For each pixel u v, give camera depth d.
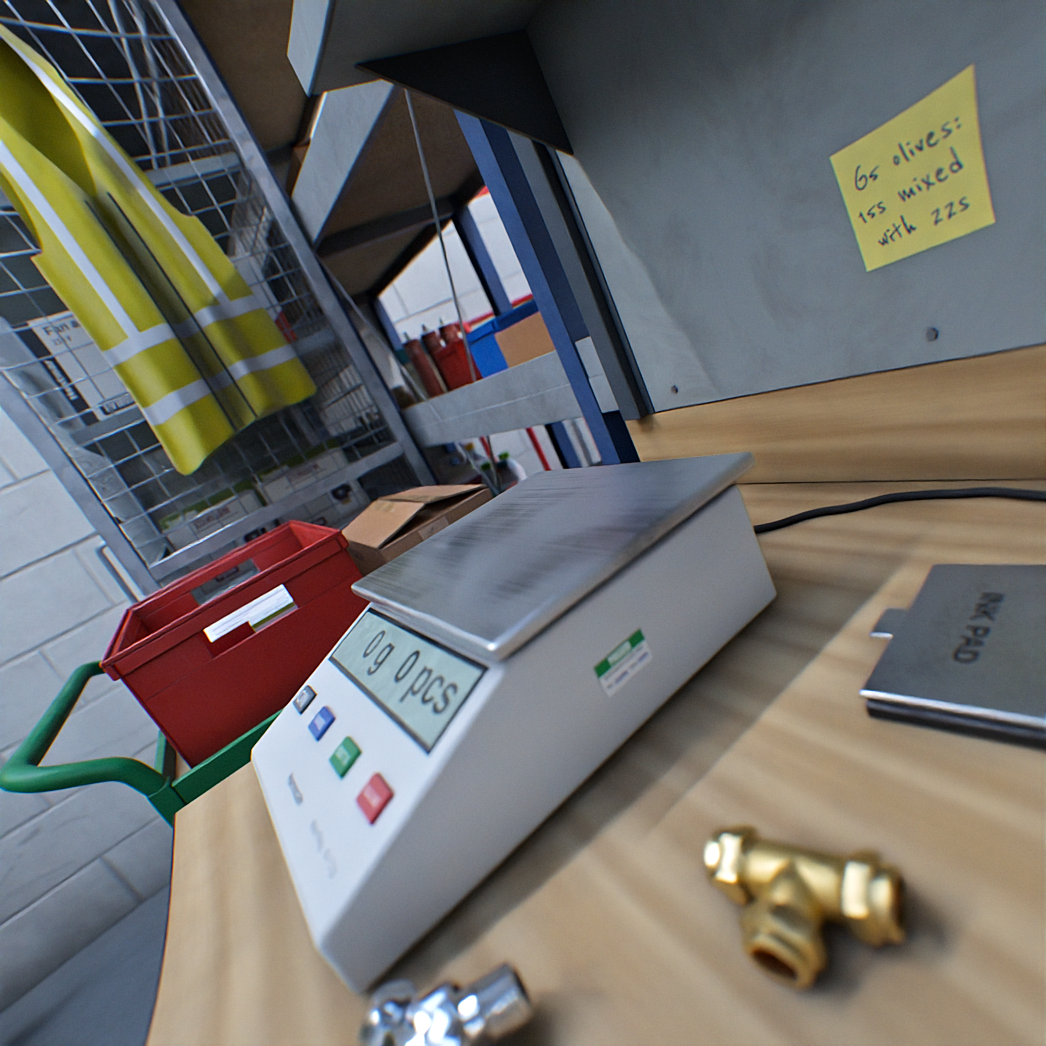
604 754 0.321
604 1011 0.217
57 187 0.964
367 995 0.264
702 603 0.355
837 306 0.437
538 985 0.236
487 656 0.280
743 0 0.383
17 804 1.869
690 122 0.450
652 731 0.337
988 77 0.321
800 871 0.208
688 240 0.506
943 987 0.184
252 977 0.302
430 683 0.323
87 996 1.787
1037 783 0.224
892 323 0.414
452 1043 0.201
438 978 0.257
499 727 0.286
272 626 0.777
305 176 1.110
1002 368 0.377
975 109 0.327
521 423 0.957
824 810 0.251
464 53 0.495
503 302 1.605
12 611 1.823
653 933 0.235
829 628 0.353
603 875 0.268
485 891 0.288
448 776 0.274
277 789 0.366
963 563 0.353
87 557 1.904
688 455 0.645
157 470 1.955
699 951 0.221
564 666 0.305
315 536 0.950
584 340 0.730
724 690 0.342
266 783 0.382
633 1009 0.213
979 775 0.235
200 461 1.114
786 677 0.331
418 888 0.269
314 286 1.250
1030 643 0.261
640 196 0.521
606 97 0.494
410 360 1.806
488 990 0.213
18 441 1.805
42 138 1.027
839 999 0.191
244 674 0.763
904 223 0.375
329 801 0.315
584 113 0.520
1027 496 0.378
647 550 0.334
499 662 0.292
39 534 1.841
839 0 0.349
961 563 0.354
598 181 0.548
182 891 0.393
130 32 1.324
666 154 0.480
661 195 0.504
